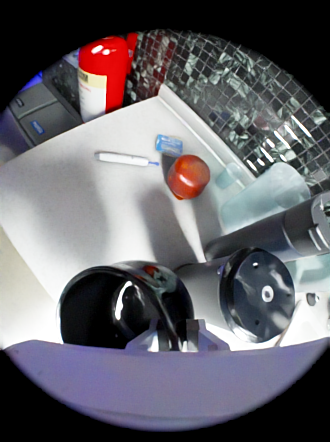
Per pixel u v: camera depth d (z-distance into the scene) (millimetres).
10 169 315
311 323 412
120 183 377
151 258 350
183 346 120
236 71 325
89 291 178
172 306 127
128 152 406
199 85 402
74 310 164
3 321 861
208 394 62
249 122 379
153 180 404
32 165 331
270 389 58
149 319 200
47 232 307
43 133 802
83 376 71
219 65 338
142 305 204
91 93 470
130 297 209
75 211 333
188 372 74
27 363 73
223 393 61
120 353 88
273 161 397
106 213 349
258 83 311
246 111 368
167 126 466
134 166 399
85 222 332
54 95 898
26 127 784
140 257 344
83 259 313
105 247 330
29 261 284
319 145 302
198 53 347
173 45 367
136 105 458
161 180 410
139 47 430
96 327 188
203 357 83
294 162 361
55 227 313
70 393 61
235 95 361
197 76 389
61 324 150
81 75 427
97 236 332
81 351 88
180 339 115
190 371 74
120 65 416
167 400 60
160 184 406
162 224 379
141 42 412
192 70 388
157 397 62
